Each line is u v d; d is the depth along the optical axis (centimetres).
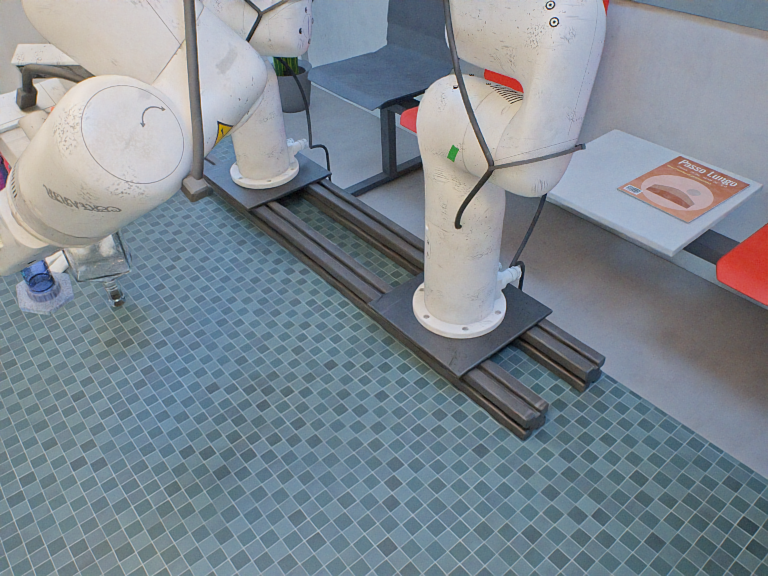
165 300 94.3
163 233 108.2
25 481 70.6
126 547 64.1
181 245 105.2
